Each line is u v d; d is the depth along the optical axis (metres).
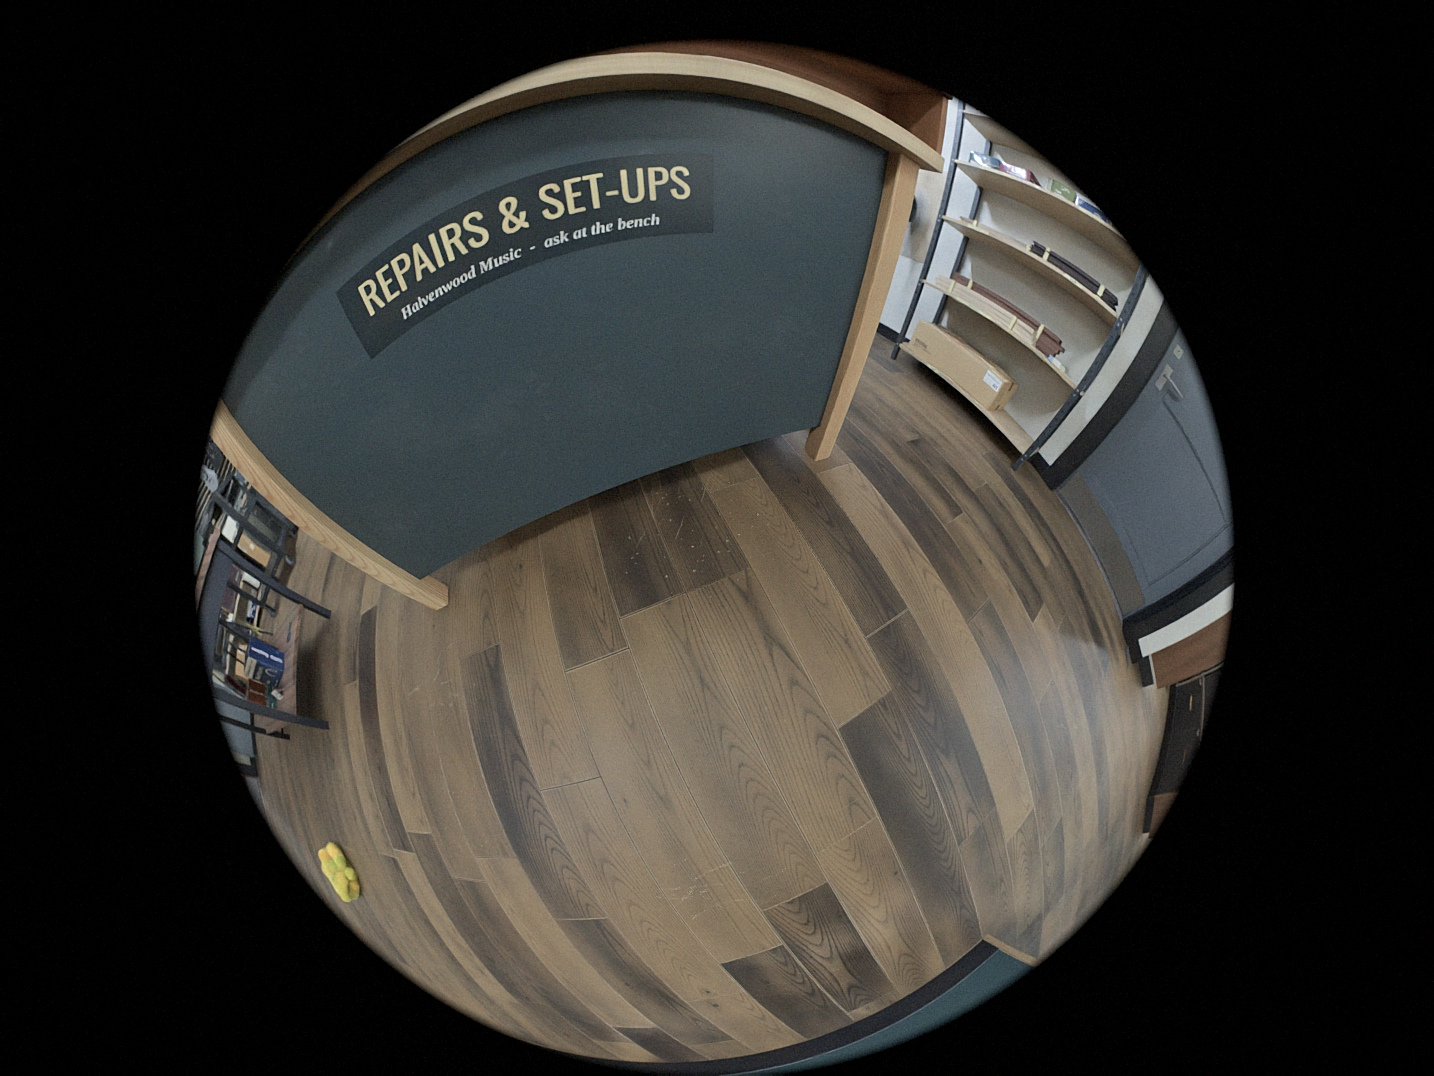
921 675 0.535
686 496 0.756
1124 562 0.483
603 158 0.098
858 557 0.675
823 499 0.756
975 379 0.894
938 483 0.809
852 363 0.525
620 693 0.533
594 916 0.273
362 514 0.290
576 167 0.098
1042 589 0.618
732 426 0.614
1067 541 0.719
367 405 0.184
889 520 0.729
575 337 0.316
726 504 0.744
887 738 0.477
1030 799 0.309
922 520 0.733
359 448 0.215
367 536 0.326
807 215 0.229
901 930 0.204
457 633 0.569
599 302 0.285
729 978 0.180
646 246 0.236
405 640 0.542
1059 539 0.722
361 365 0.137
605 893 0.313
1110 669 0.413
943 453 0.890
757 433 0.665
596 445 0.505
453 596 0.615
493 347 0.261
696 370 0.456
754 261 0.298
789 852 0.375
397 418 0.238
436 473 0.355
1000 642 0.552
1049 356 0.508
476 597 0.617
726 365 0.468
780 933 0.261
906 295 1.143
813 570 0.659
